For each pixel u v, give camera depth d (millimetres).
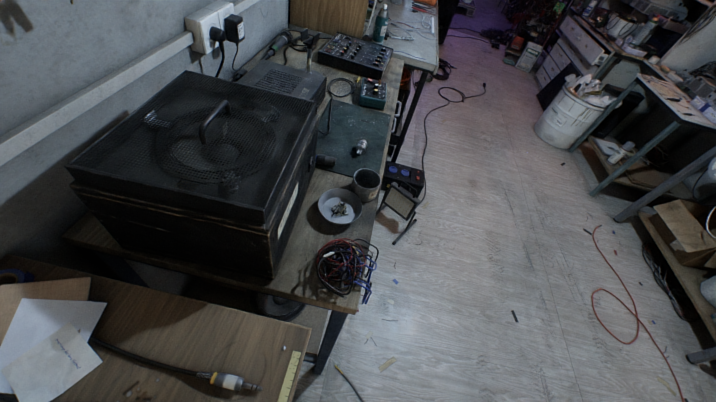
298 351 463
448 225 1813
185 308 470
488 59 3865
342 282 578
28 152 467
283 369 443
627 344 1522
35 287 417
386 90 1083
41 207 508
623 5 3291
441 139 2407
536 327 1481
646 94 2743
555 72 3342
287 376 437
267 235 450
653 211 2361
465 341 1363
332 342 781
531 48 3667
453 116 2690
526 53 3725
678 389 1416
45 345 398
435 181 2054
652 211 2358
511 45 3964
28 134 446
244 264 537
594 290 1710
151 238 510
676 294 1821
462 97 2972
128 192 427
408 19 1805
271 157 531
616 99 2304
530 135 2760
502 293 1572
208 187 427
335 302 575
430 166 2150
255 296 1031
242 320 476
